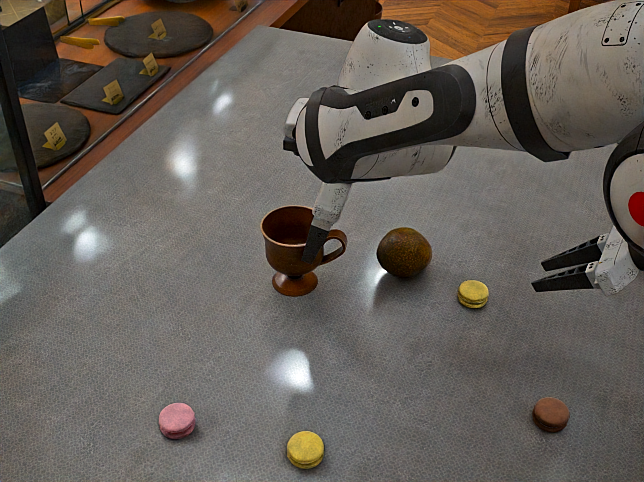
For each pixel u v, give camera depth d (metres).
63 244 1.211
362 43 0.853
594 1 4.341
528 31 0.627
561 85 0.576
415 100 0.674
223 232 1.241
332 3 2.727
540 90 0.594
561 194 1.338
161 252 1.199
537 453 0.917
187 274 1.160
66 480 0.878
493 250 1.215
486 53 0.645
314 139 0.784
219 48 2.035
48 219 1.261
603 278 0.924
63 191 1.516
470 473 0.894
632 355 1.043
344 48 1.785
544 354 1.043
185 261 1.183
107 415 0.952
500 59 0.630
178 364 1.019
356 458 0.908
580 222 1.276
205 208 1.291
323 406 0.968
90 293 1.124
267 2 2.288
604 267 0.927
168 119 1.519
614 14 0.547
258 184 1.348
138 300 1.114
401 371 1.016
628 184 0.485
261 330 1.071
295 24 2.428
